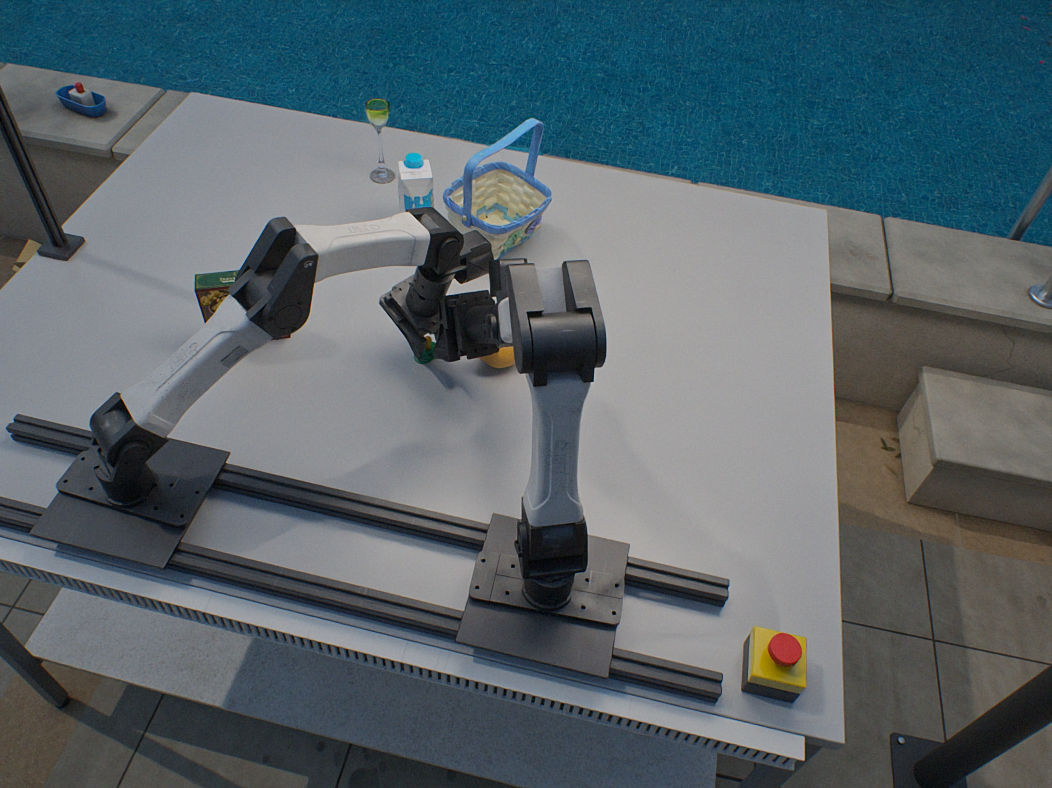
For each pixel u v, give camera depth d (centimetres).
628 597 112.8
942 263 232.9
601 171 178.7
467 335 124.5
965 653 206.6
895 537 228.1
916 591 217.4
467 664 105.4
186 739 180.5
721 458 129.6
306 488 117.3
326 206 164.2
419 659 105.4
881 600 215.0
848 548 224.8
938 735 192.5
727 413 135.9
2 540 112.0
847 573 219.6
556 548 98.8
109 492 109.3
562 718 167.0
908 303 225.0
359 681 169.1
